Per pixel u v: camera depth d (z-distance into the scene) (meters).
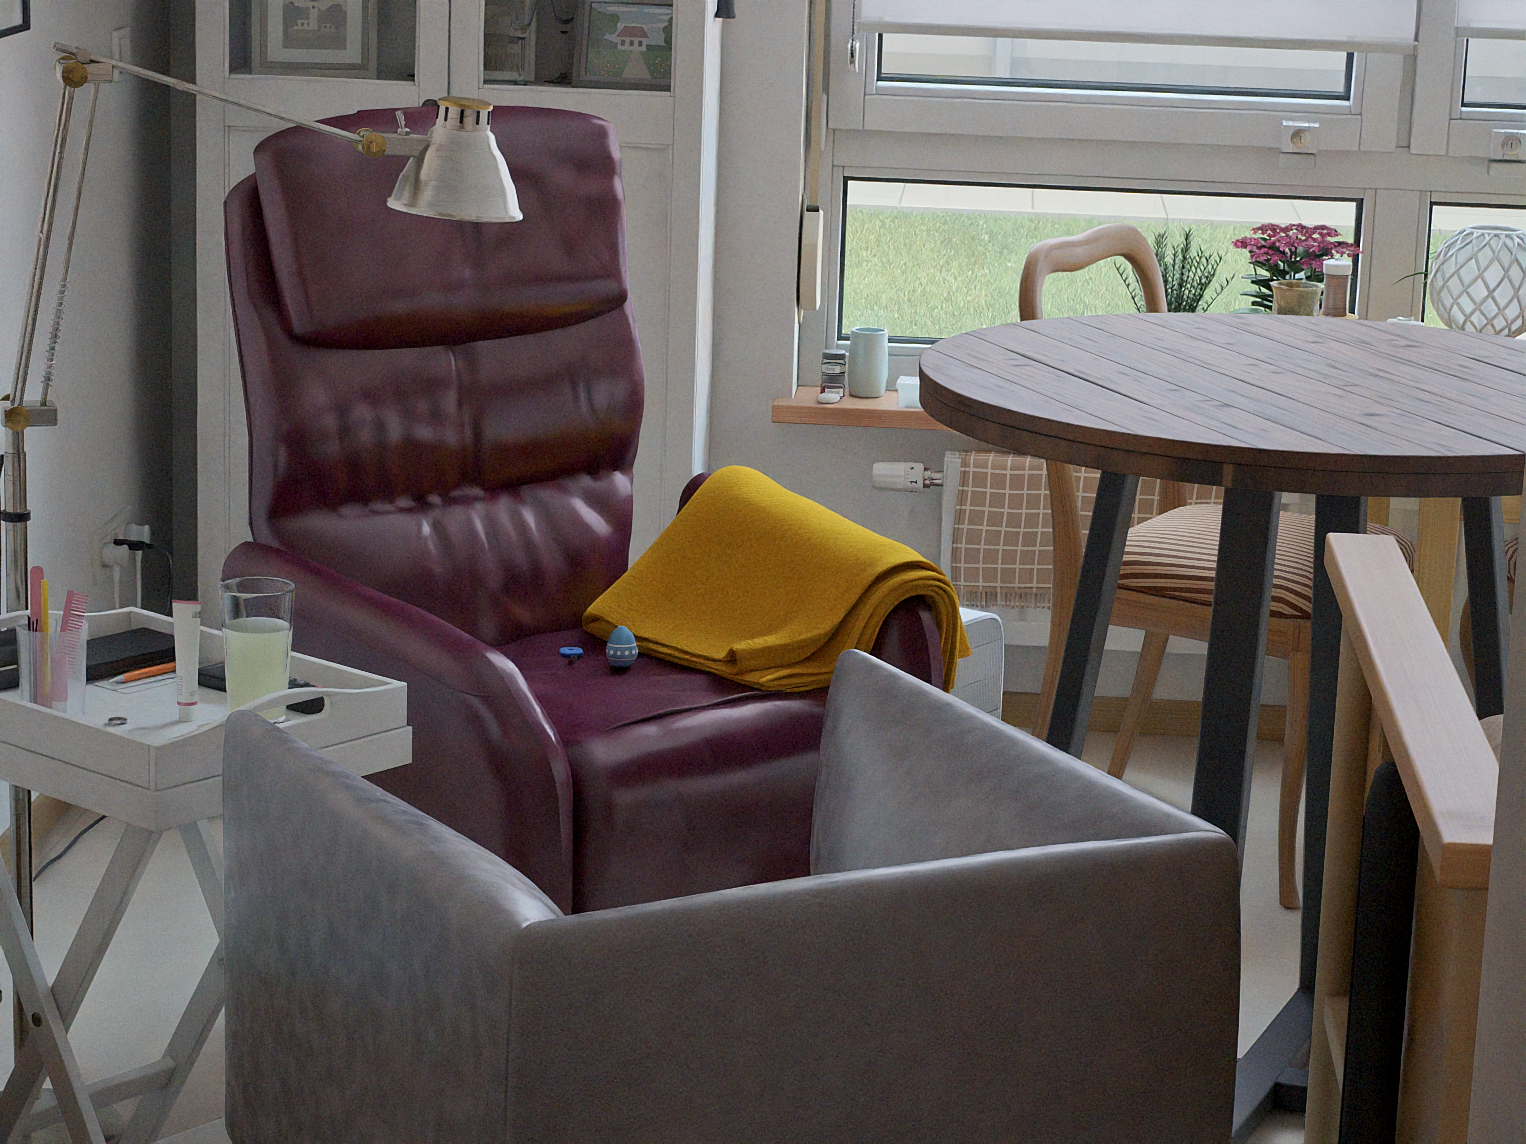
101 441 5.528
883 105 5.888
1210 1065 3.081
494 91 5.511
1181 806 5.597
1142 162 5.906
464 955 2.817
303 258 4.401
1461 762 2.771
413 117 4.558
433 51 5.503
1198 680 5.981
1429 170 5.877
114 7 5.476
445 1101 2.865
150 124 5.743
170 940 4.830
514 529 4.654
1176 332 4.454
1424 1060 3.004
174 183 5.904
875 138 5.927
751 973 2.842
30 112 5.034
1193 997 3.055
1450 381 4.178
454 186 3.978
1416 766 2.758
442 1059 2.865
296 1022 3.181
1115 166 5.911
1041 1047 2.986
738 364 5.910
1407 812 3.072
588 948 2.773
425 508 4.593
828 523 4.599
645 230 5.554
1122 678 5.990
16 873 4.069
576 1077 2.786
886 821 3.348
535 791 4.073
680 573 4.684
